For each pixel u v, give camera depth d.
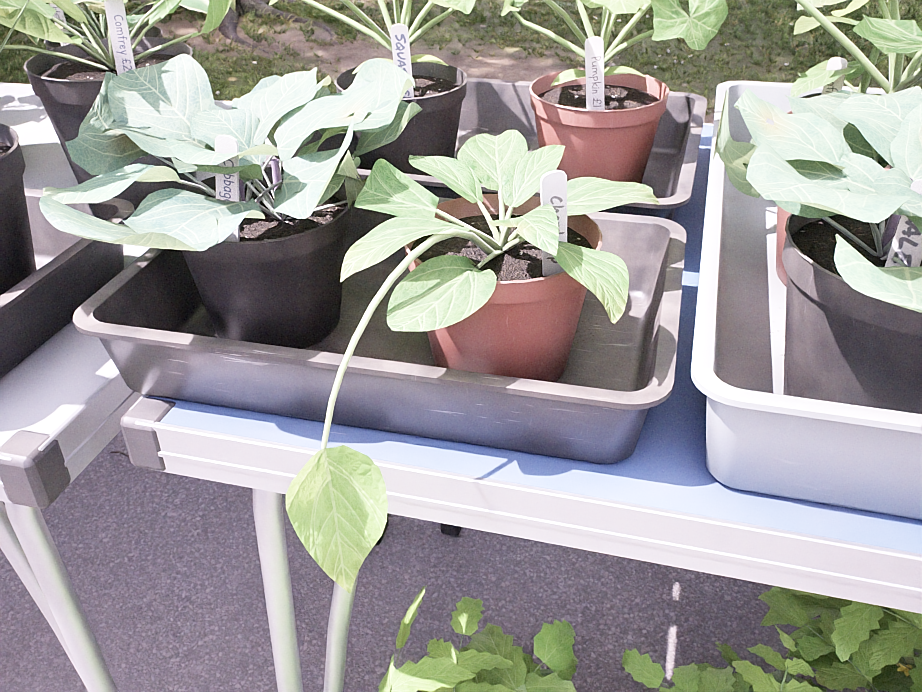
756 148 0.492
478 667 0.832
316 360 0.528
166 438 0.586
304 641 1.279
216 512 1.504
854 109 0.539
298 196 0.534
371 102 0.583
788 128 0.522
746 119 0.513
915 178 0.502
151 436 0.587
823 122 0.528
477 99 1.002
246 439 0.569
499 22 4.350
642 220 0.684
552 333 0.566
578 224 0.608
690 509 0.511
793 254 0.510
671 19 0.704
